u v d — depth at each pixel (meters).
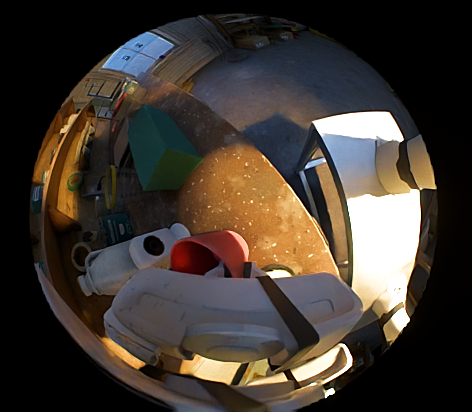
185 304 0.069
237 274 0.128
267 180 0.185
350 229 0.243
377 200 0.185
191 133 0.224
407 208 0.110
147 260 0.168
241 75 0.855
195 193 0.242
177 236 0.268
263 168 0.184
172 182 0.220
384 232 0.179
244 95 0.924
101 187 0.394
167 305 0.065
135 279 0.080
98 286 0.113
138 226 0.374
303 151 0.452
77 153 0.223
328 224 0.874
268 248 0.202
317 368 0.055
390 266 0.158
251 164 0.190
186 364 0.241
